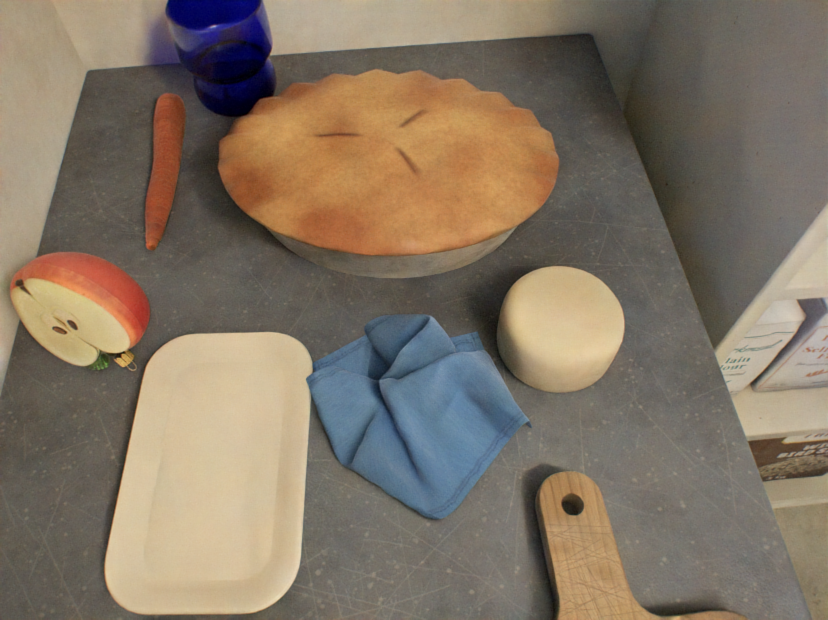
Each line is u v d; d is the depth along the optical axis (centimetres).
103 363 46.7
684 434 44.7
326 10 64.2
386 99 52.4
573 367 42.8
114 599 39.8
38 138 56.5
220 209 56.2
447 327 49.6
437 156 48.8
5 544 41.6
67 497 43.2
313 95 53.4
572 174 57.6
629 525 41.6
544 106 62.3
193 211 56.2
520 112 52.4
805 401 85.4
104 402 46.8
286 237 49.3
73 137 61.4
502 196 47.7
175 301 51.3
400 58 66.5
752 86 50.8
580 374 43.5
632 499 42.5
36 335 46.0
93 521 42.3
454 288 51.5
